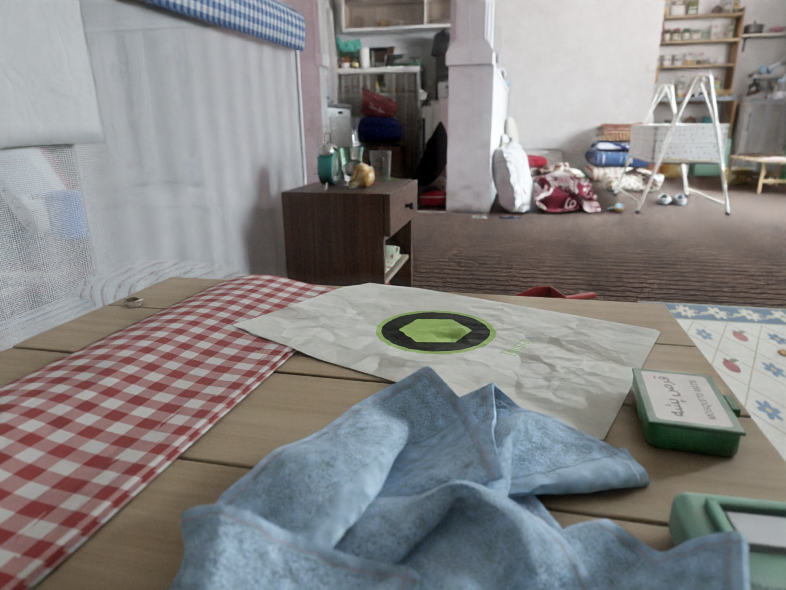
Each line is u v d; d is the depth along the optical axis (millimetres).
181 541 305
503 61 6685
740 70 6703
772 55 6583
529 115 6804
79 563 291
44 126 830
